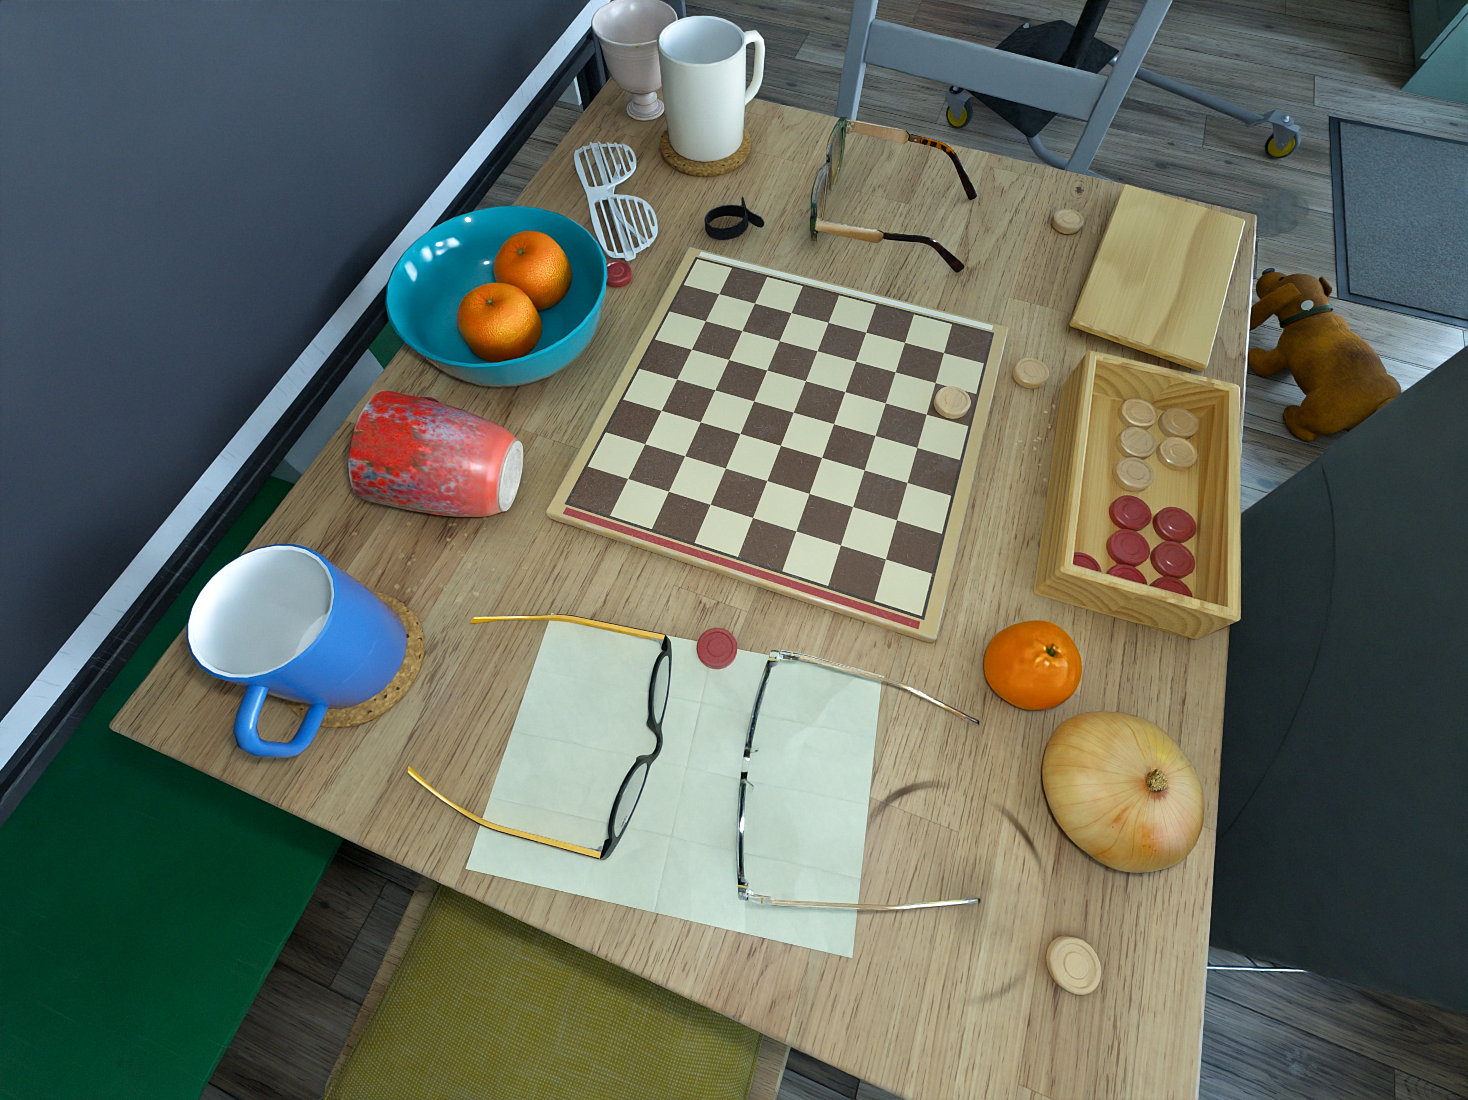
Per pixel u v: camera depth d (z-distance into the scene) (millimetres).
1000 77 890
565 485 495
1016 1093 348
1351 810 537
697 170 656
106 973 803
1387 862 507
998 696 437
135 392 416
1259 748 642
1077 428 477
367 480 434
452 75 584
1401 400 510
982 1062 353
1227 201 1728
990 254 613
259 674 345
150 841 866
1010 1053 355
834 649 451
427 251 542
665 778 415
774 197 647
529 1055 544
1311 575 588
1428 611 477
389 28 509
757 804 408
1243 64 1987
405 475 431
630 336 571
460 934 588
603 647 452
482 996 563
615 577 475
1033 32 1831
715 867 393
